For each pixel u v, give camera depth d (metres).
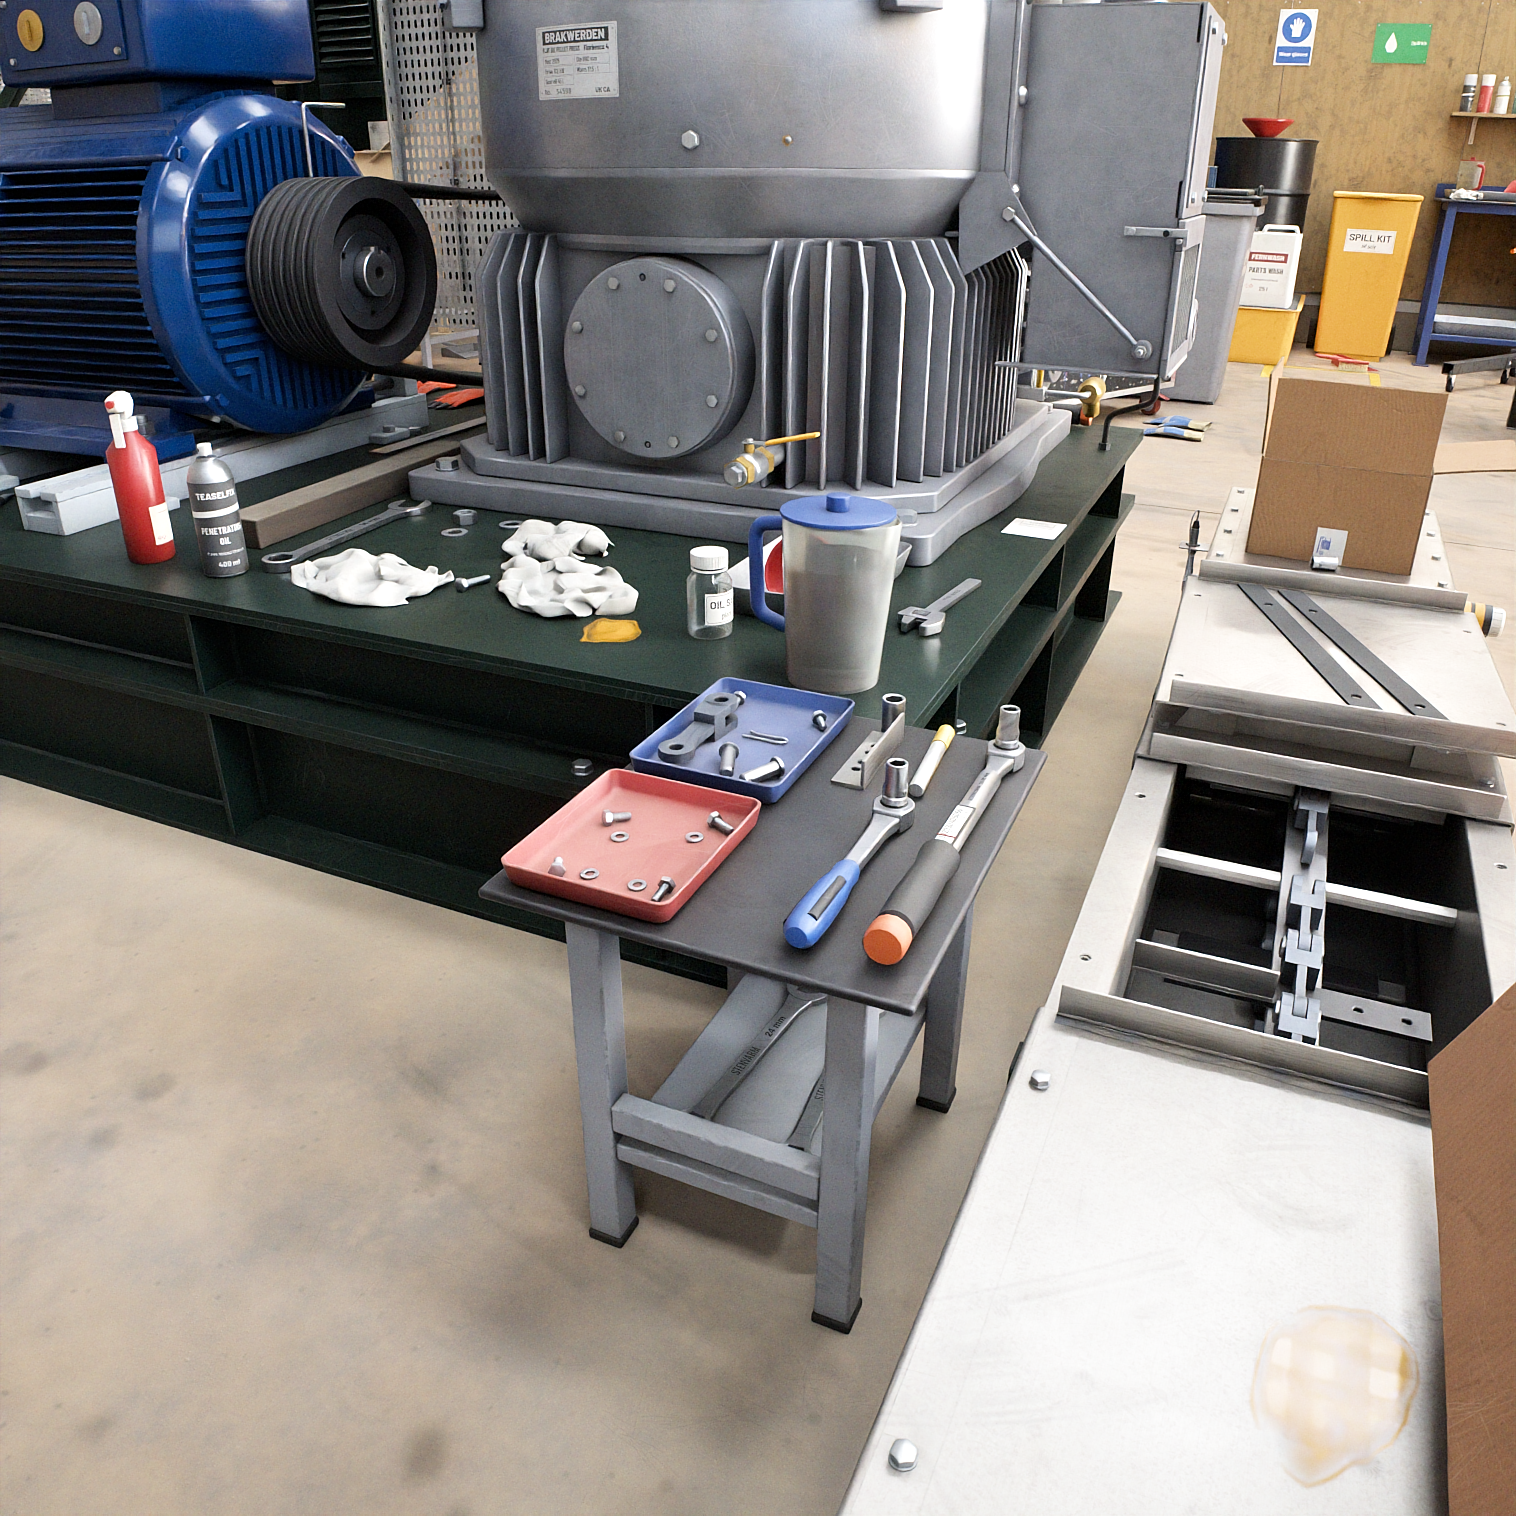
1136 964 1.076
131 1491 0.964
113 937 1.682
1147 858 1.175
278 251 2.011
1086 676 2.553
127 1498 0.959
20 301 2.164
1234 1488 0.600
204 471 1.732
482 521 2.078
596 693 1.575
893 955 0.888
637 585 1.769
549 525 1.920
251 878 1.825
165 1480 0.975
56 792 2.068
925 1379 0.661
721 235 1.831
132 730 2.028
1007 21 1.746
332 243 2.006
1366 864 1.638
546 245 1.963
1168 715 1.463
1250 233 5.194
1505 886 1.128
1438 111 6.680
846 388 1.926
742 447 1.998
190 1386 1.056
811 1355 1.097
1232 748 1.322
